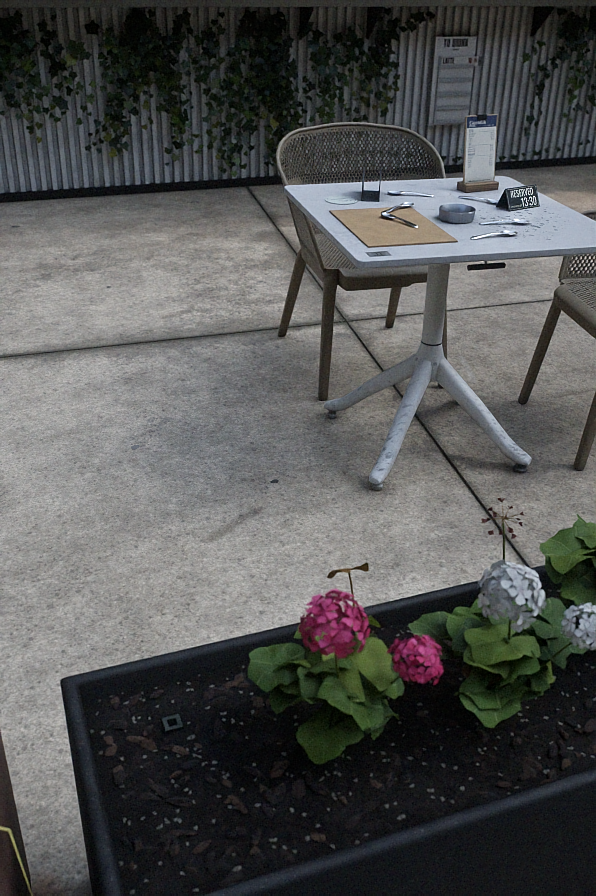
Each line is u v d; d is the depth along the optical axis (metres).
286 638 1.389
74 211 5.151
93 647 2.007
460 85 5.867
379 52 5.538
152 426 2.915
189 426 2.920
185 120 5.337
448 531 2.429
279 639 1.384
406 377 2.762
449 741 1.257
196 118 5.444
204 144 5.529
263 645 1.378
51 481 2.611
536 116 6.231
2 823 1.129
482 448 2.831
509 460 2.768
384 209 2.486
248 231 4.868
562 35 5.920
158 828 1.124
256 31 5.261
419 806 1.155
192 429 2.903
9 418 2.944
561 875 1.236
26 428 2.887
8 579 2.212
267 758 1.223
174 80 5.235
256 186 5.750
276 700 1.185
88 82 5.140
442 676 1.370
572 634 1.141
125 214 5.116
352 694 1.117
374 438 2.874
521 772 1.210
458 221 2.383
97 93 5.184
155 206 5.279
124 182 5.485
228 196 5.515
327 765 1.213
